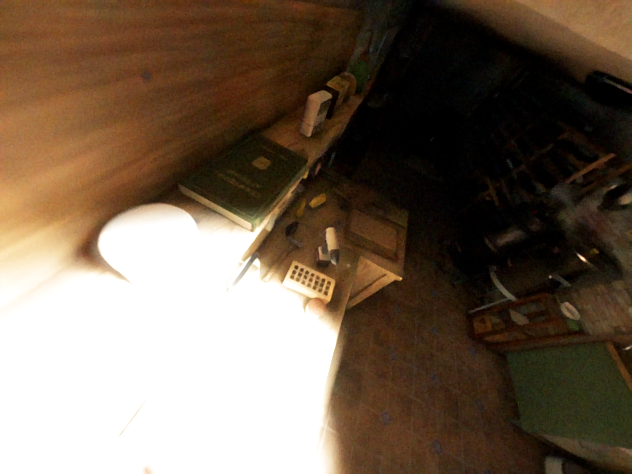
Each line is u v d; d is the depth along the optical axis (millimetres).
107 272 210
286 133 470
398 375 1791
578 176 2058
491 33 2071
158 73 195
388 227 1542
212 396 642
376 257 1355
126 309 197
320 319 1009
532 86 3820
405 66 2769
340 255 1276
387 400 1656
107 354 176
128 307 199
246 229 289
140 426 647
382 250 1398
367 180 3459
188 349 792
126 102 182
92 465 456
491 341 2193
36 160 148
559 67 2011
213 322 507
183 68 215
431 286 2506
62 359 166
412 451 1511
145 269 175
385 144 4522
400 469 1433
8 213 149
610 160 2079
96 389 162
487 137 3867
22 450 137
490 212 2905
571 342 1711
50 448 141
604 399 1437
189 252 201
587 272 1578
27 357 161
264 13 281
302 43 415
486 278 2714
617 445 1307
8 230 153
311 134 485
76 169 173
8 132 131
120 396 164
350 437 1452
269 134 446
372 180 3506
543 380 1767
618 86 1011
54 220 177
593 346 1603
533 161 2724
